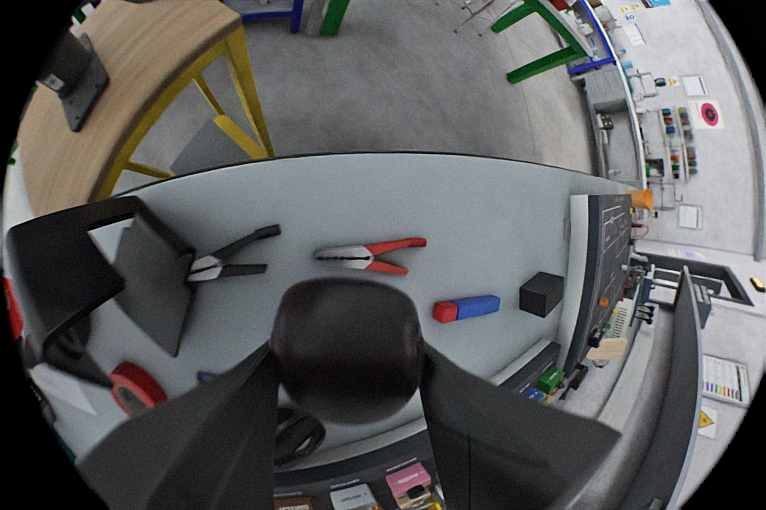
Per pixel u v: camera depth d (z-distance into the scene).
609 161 2.374
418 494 0.110
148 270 0.076
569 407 0.470
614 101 1.657
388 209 0.147
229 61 0.164
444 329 0.180
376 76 1.006
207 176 0.097
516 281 0.217
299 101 0.870
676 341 0.362
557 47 1.990
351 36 0.910
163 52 0.081
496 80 1.383
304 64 0.843
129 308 0.068
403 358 0.057
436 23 1.115
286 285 0.124
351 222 0.138
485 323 0.203
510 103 1.462
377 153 0.141
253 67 0.738
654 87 1.160
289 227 0.122
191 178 0.093
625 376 0.427
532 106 1.607
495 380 0.215
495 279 0.200
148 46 0.067
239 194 0.108
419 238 0.154
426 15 1.075
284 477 0.102
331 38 0.869
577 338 0.261
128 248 0.070
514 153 1.502
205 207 0.099
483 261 0.190
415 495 0.109
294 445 0.101
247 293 0.114
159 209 0.084
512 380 0.207
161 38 0.073
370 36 0.953
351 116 0.984
